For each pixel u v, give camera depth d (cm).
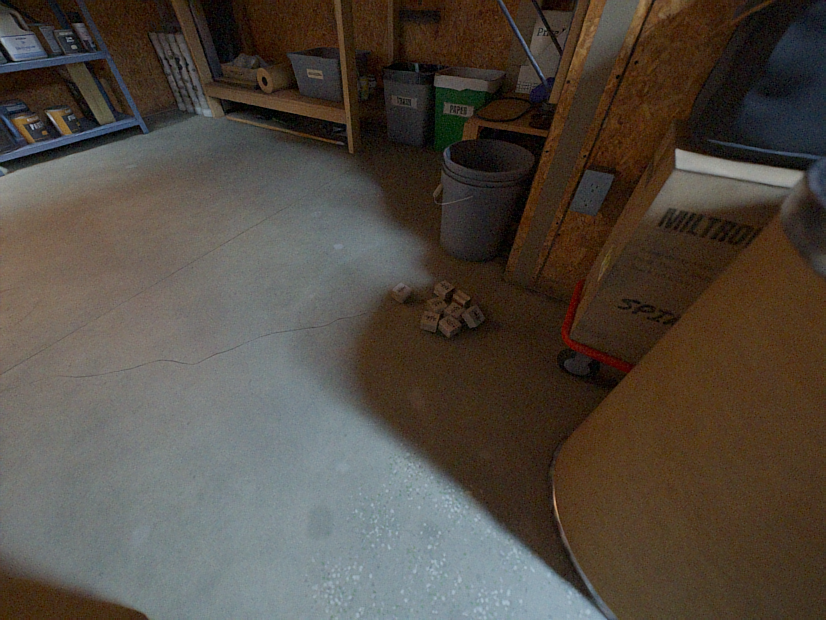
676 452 36.6
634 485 43.0
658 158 63.0
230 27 260.1
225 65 241.6
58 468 72.5
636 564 44.7
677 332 41.1
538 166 86.8
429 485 68.8
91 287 116.7
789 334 26.3
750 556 30.8
